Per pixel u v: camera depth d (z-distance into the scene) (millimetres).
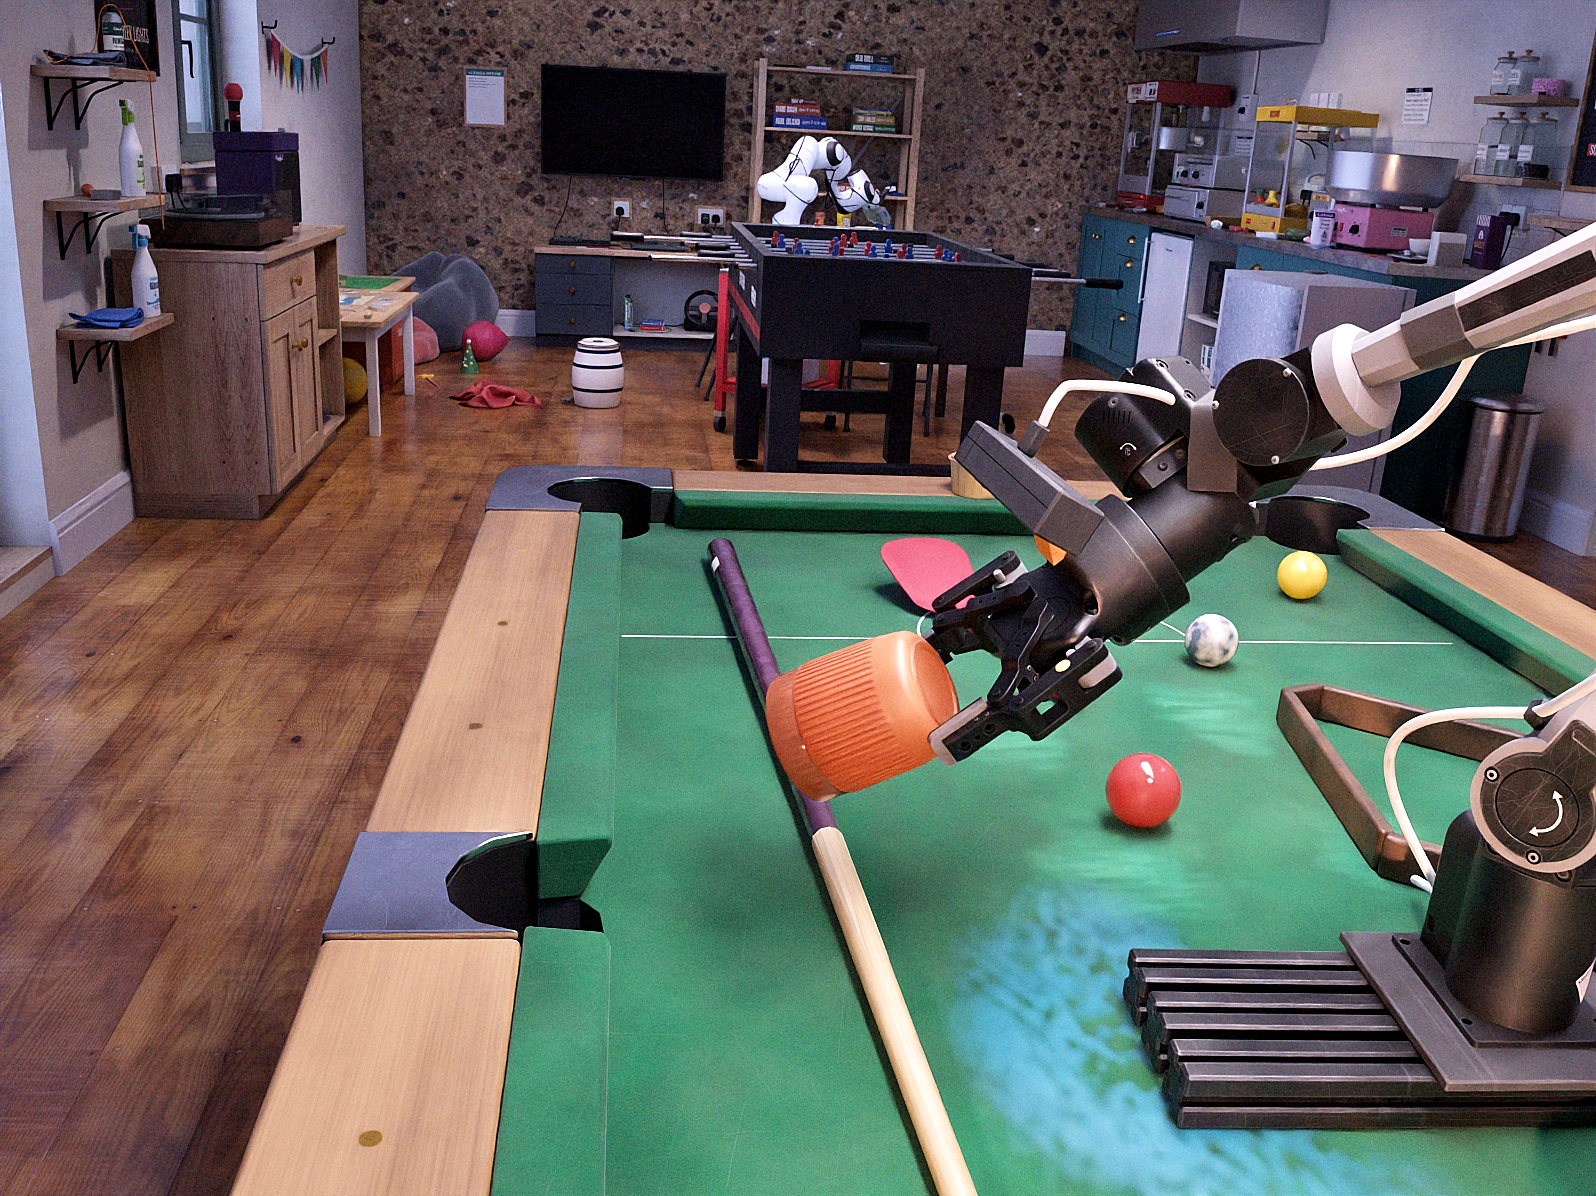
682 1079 641
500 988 635
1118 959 757
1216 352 4908
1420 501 5096
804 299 3750
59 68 3356
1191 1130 623
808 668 760
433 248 7837
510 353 7414
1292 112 5824
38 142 3416
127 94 4025
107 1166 1598
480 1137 540
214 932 2083
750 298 4096
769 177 5496
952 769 978
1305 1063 634
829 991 715
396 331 6286
